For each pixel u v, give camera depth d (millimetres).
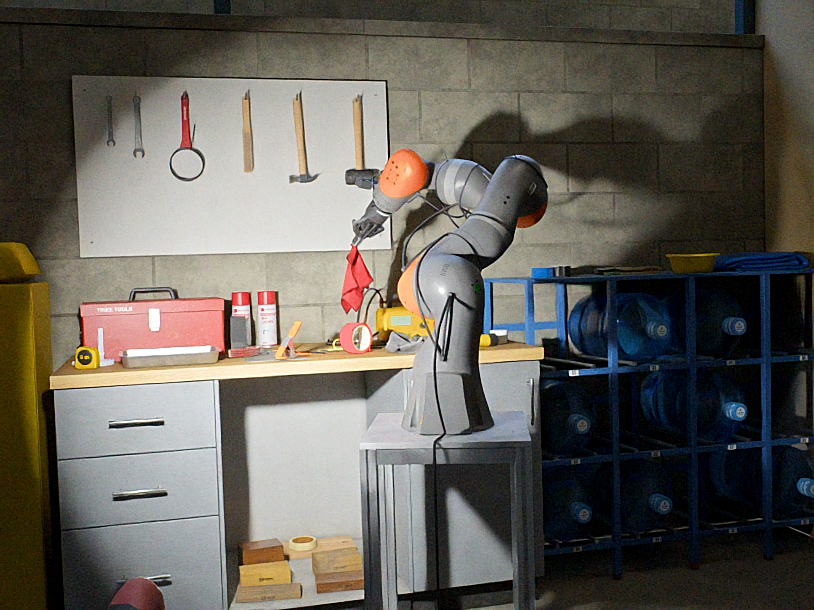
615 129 3655
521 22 5171
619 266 3685
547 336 3618
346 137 3348
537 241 3590
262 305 3227
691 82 3734
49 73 3109
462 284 2249
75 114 3107
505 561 2964
